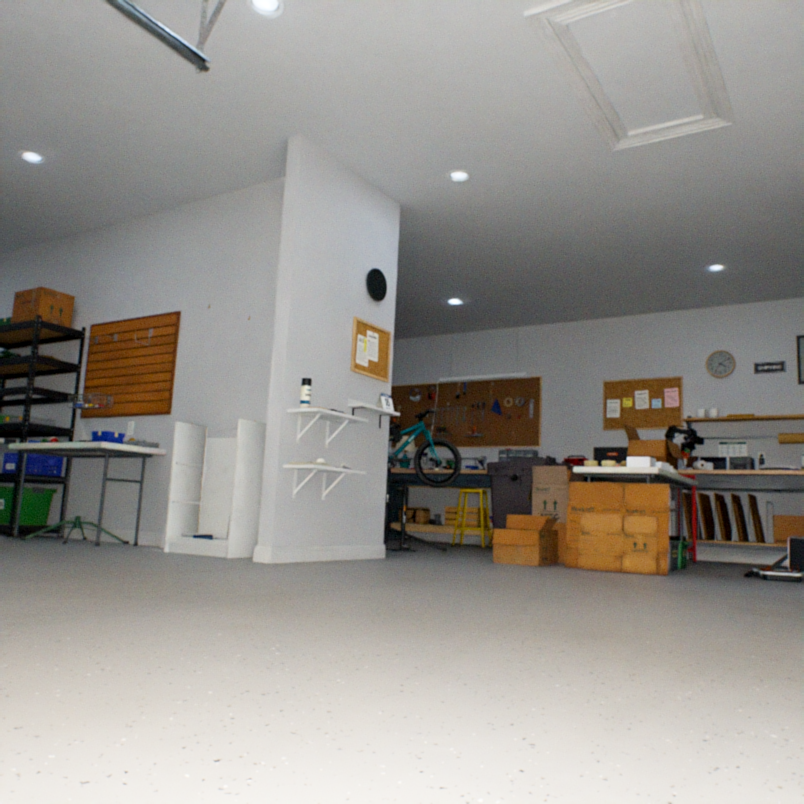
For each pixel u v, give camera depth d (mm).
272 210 5440
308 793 837
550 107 4352
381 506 5415
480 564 5194
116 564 3759
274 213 5424
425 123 4595
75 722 1062
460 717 1186
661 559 4942
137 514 5479
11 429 6024
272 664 1522
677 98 4199
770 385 7662
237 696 1251
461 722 1158
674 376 8175
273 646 1722
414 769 933
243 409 5283
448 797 845
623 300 8013
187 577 3262
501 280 7539
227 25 3750
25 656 1486
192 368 5640
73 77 4278
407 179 5373
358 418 4775
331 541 4882
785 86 4038
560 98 4255
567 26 3616
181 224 5981
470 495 9313
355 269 5250
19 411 6819
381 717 1164
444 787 876
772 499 7488
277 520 4435
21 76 4293
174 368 5736
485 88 4191
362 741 1037
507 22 3627
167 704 1181
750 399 7743
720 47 3738
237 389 5346
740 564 7142
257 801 807
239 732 1052
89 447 5204
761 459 7562
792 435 7318
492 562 5505
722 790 911
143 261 6173
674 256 6644
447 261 7055
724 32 3624
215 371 5499
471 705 1266
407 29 3715
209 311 5638
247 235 5543
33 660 1453
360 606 2537
